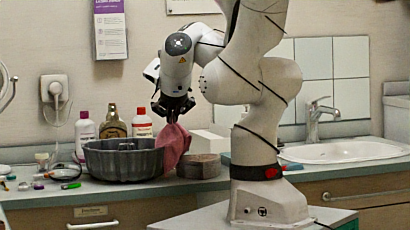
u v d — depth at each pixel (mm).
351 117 3072
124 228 2306
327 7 3011
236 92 1948
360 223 2535
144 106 2838
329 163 2546
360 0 3050
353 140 2987
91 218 2274
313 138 2941
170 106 2337
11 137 2709
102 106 2793
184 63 2152
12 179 2422
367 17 3065
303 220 1976
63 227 2253
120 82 2804
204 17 2872
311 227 1950
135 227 2315
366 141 2911
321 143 2950
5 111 2695
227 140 2642
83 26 2747
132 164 2319
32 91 2716
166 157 2379
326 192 2482
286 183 2003
